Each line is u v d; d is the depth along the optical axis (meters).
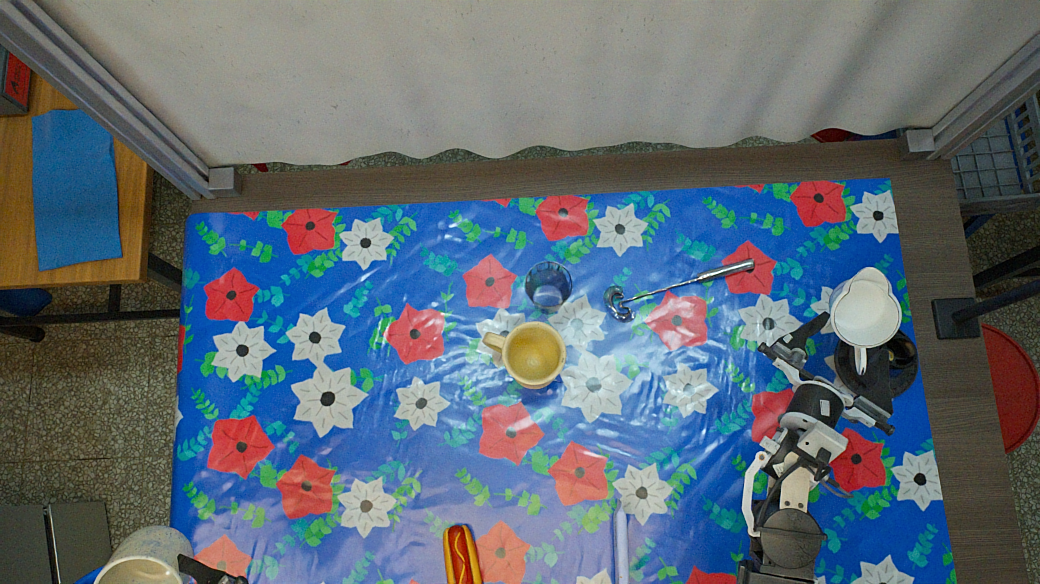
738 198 1.238
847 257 1.212
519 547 1.127
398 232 1.239
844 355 1.160
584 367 1.183
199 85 1.017
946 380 1.166
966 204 1.510
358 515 1.143
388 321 1.207
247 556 1.134
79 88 0.903
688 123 1.184
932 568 1.107
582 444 1.158
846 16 0.926
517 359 1.152
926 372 1.170
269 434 1.173
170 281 1.544
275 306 1.217
